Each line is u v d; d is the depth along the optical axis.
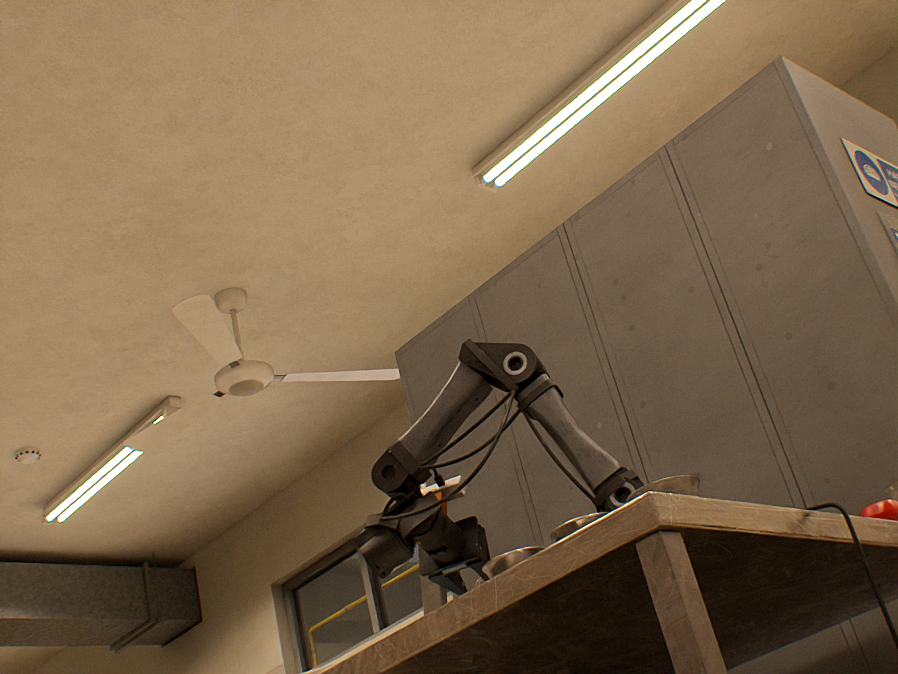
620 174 4.838
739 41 4.277
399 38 3.851
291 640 6.665
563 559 1.374
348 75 3.946
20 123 3.778
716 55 4.316
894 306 2.099
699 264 2.413
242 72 3.816
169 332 5.068
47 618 6.557
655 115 4.545
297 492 6.724
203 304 4.223
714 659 1.248
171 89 3.807
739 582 1.601
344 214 4.624
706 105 4.567
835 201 2.217
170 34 3.602
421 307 5.391
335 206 4.565
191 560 7.378
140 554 7.164
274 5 3.600
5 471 5.817
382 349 5.648
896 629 2.002
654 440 2.421
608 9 3.967
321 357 5.575
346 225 4.692
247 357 5.410
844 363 2.149
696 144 2.469
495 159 4.446
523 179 4.706
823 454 2.149
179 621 7.136
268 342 5.338
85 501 6.162
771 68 2.367
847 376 2.141
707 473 2.318
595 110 4.429
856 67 4.584
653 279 2.491
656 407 2.431
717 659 1.252
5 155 3.889
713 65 4.362
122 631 7.047
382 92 4.059
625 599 1.534
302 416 6.065
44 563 6.705
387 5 3.711
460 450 2.817
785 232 2.282
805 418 2.187
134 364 5.228
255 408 5.865
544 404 1.813
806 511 1.513
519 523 2.646
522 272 2.768
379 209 4.651
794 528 1.471
